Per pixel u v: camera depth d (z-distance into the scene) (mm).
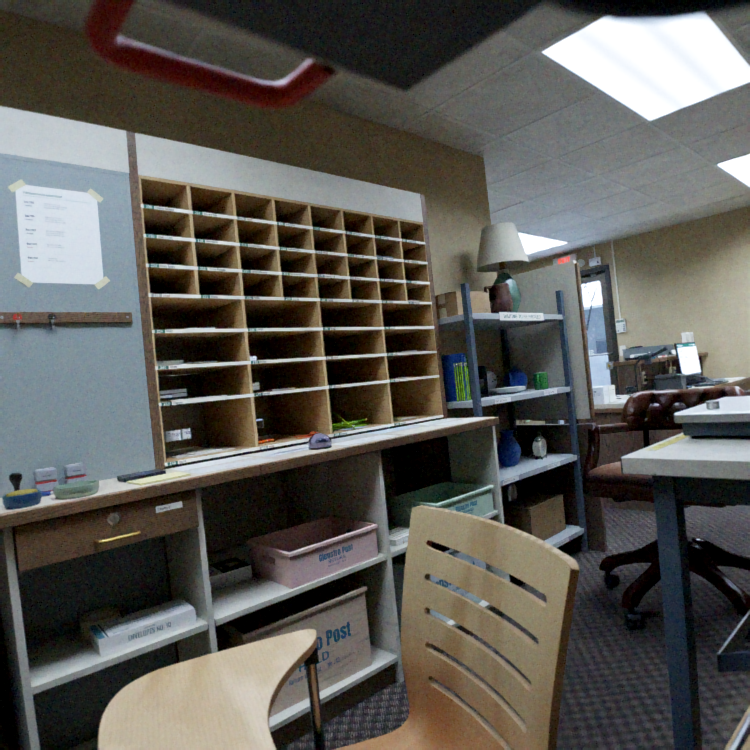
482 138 3153
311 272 2159
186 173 1820
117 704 782
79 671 1264
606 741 1500
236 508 2258
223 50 2090
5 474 1416
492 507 2369
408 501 2240
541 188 4157
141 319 1687
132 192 1695
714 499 920
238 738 680
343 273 2272
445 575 907
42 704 1424
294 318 2271
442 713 885
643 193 4519
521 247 2989
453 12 199
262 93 260
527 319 2824
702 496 935
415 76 240
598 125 3113
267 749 653
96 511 1300
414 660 944
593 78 2568
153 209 1739
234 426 2028
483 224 3382
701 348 5625
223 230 1990
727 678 1720
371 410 2452
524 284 3304
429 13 198
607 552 3021
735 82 2707
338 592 2169
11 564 1189
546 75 2514
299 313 2241
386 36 210
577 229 5563
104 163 1643
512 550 773
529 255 6638
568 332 3110
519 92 2654
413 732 936
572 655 1985
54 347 1518
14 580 1190
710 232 5480
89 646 1391
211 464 1698
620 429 2511
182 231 1866
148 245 1804
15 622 1184
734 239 5322
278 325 2367
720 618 2120
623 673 1828
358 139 2735
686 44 2331
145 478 1481
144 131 2012
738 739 431
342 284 2282
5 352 1437
